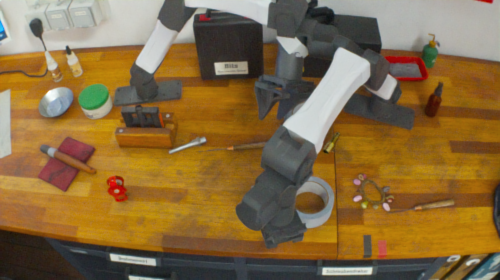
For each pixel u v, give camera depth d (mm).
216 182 1032
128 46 1362
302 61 867
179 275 1197
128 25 1326
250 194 690
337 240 925
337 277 1119
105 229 970
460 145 1050
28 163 1099
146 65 1065
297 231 791
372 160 1042
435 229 914
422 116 1116
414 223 929
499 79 1193
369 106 1133
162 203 1006
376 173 1018
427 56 1194
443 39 1245
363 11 1209
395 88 996
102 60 1331
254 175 1038
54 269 1777
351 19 1147
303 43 853
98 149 1113
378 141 1075
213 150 1083
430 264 1026
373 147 1065
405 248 894
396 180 1002
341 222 948
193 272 1161
